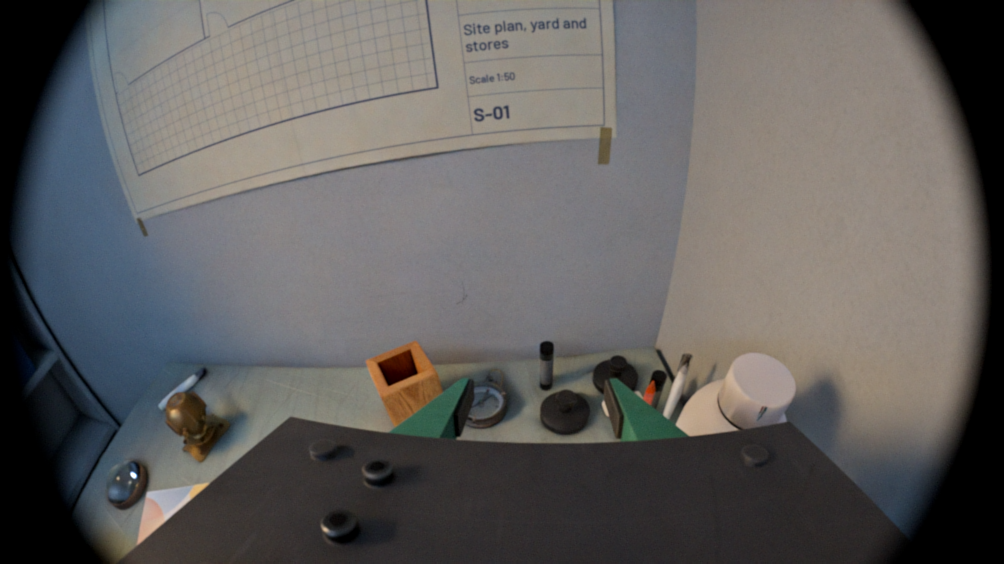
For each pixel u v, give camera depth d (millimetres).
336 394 550
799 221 254
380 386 430
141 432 435
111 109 340
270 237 490
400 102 400
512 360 630
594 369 547
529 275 539
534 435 470
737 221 355
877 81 137
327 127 408
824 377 224
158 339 604
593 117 419
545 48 372
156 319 573
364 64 371
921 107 106
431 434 110
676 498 50
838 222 206
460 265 527
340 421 501
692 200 455
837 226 208
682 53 371
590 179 463
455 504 53
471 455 68
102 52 283
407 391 433
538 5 344
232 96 370
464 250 514
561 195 475
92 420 791
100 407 764
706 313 441
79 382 689
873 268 173
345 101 393
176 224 465
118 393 742
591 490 56
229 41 329
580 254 522
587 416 471
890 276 157
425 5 339
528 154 444
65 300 542
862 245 183
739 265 359
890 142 141
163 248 487
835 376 211
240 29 324
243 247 496
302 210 471
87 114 333
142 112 356
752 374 179
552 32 362
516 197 475
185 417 394
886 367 157
